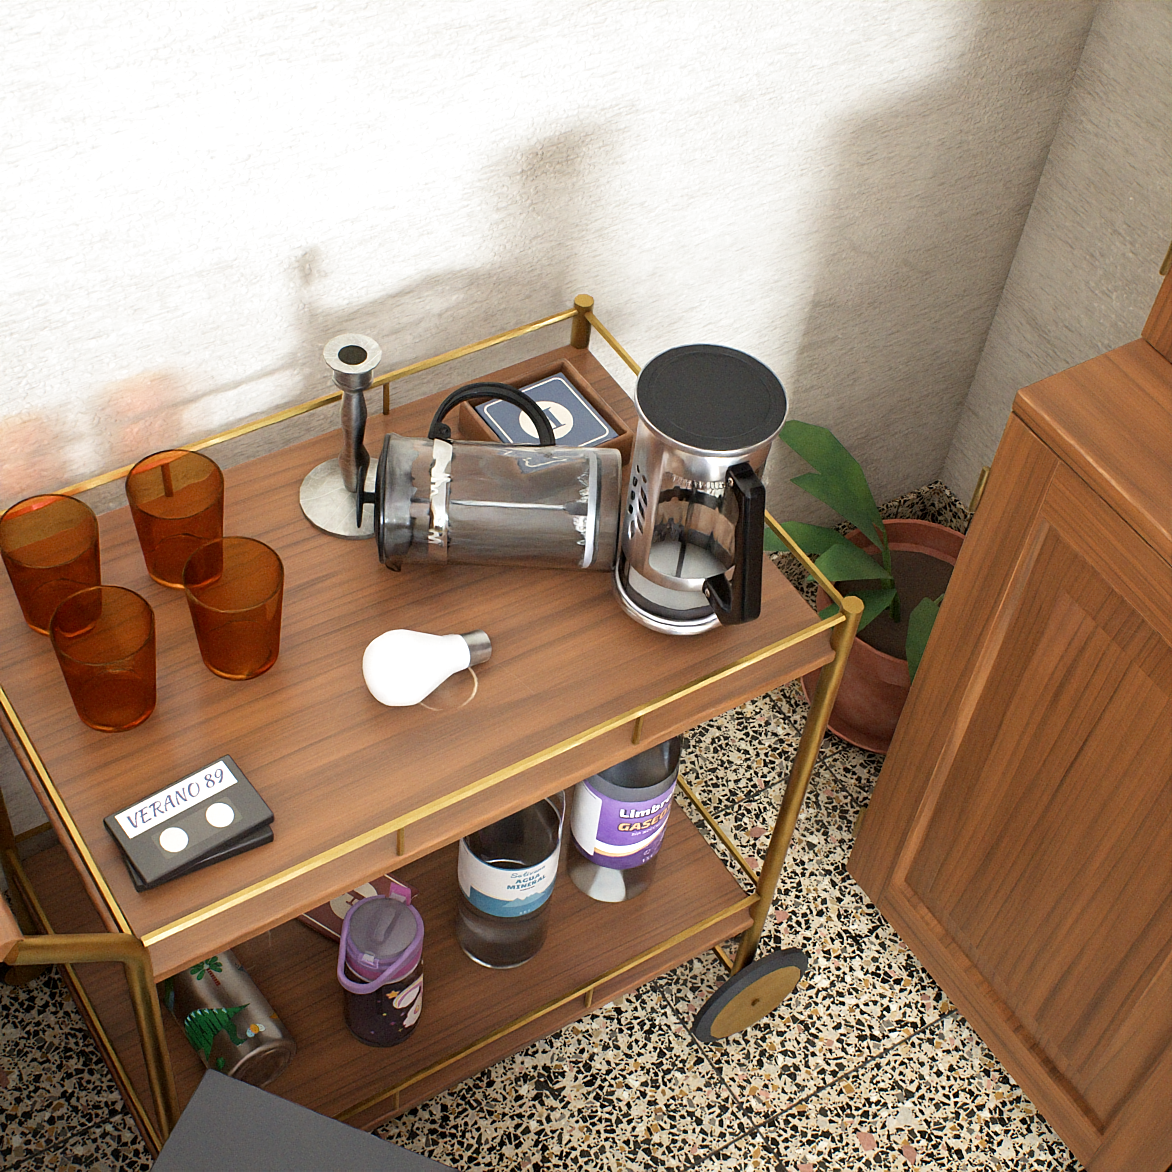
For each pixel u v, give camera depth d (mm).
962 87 1830
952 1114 1909
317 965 1729
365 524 1509
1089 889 1628
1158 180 1876
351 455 1485
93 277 1401
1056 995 1737
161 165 1363
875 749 2166
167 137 1348
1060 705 1565
